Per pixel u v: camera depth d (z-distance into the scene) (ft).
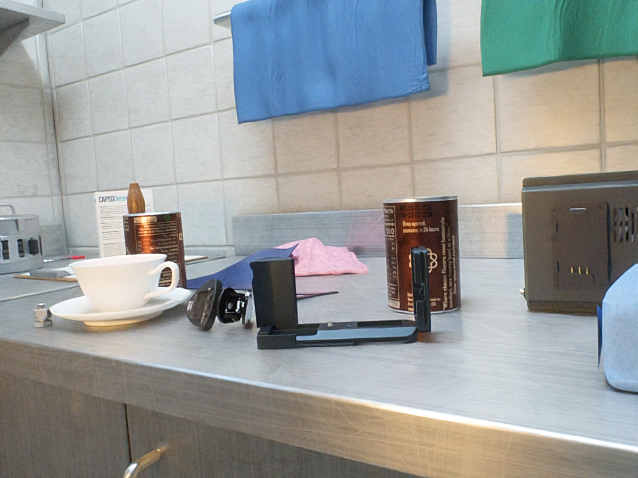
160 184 4.345
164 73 4.188
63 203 5.100
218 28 3.846
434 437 0.962
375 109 3.249
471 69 2.915
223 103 3.894
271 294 1.528
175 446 1.487
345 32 2.929
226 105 3.881
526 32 2.459
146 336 1.661
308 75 3.119
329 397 1.080
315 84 3.105
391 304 1.787
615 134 2.580
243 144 3.833
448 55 2.975
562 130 2.704
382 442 1.022
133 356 1.448
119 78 4.480
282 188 3.688
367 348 1.382
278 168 3.688
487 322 1.564
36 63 4.907
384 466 1.027
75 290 2.720
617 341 0.984
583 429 0.860
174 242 2.273
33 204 4.875
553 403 0.967
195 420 1.303
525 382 1.077
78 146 4.881
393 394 1.059
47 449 1.858
